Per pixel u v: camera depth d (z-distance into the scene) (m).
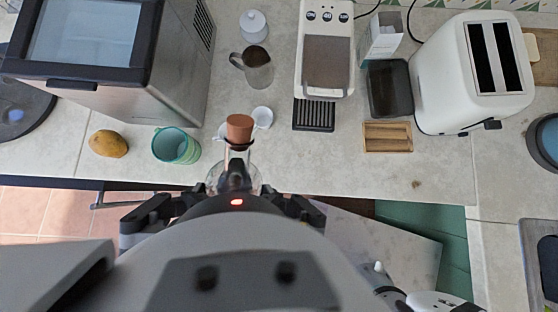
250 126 0.166
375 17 0.567
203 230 0.056
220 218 0.062
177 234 0.056
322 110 0.613
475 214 0.629
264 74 0.615
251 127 0.168
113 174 0.631
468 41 0.502
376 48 0.595
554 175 0.641
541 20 0.732
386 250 0.730
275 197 0.188
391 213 1.179
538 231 0.610
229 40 0.712
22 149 0.642
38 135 0.650
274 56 0.702
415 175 0.637
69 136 0.650
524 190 0.632
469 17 0.514
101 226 1.481
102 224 1.483
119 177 0.629
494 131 0.663
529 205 0.625
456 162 0.645
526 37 0.671
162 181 0.628
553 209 0.624
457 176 0.638
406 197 0.626
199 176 0.632
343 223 0.745
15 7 0.721
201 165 0.637
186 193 0.191
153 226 0.144
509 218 0.618
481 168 0.642
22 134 0.635
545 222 0.613
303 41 0.455
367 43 0.611
